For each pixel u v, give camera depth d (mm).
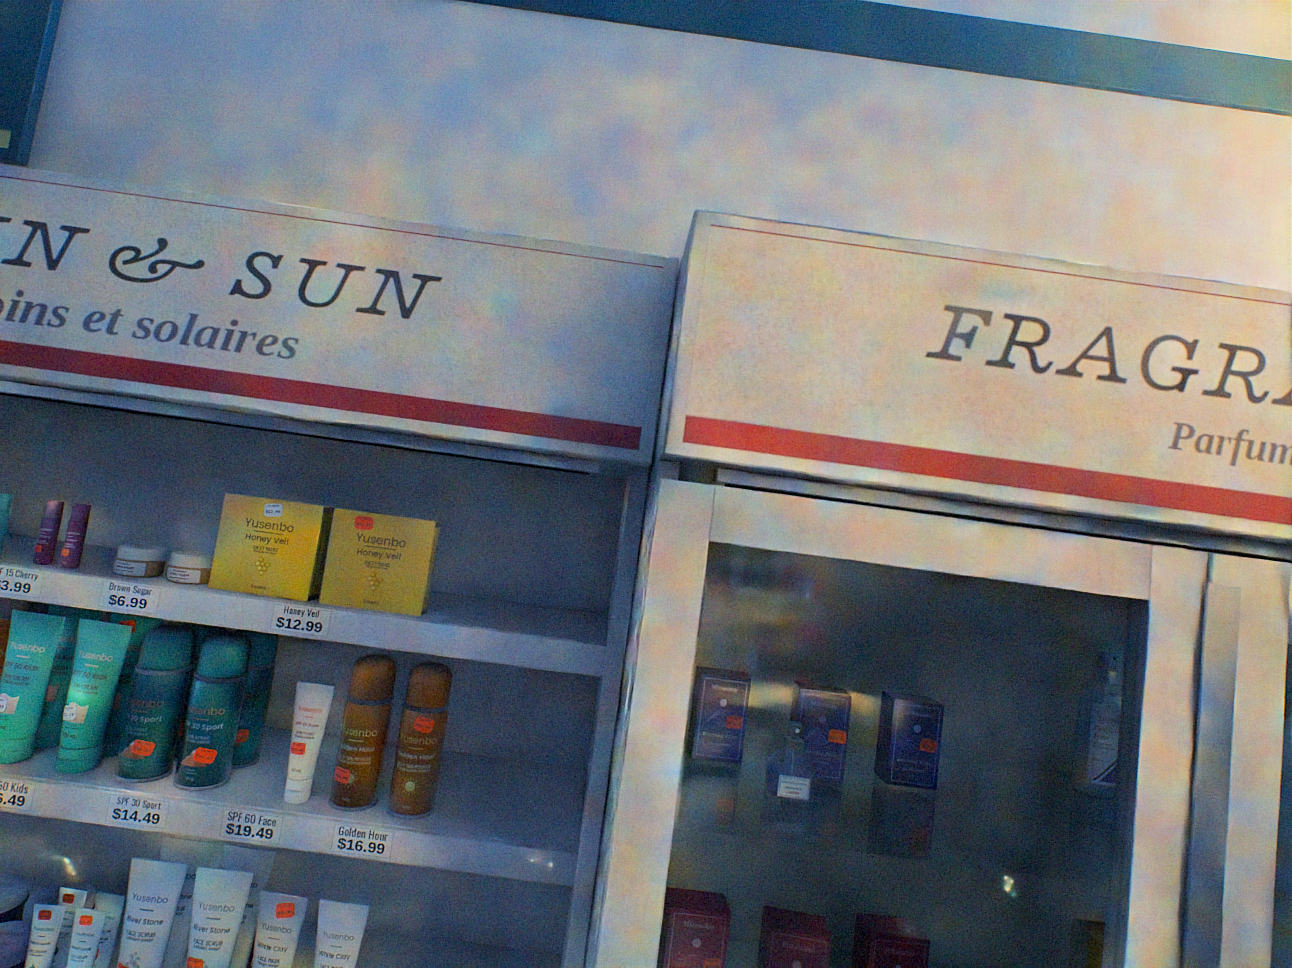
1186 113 962
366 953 790
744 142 948
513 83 949
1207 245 947
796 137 950
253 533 680
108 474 875
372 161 936
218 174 931
